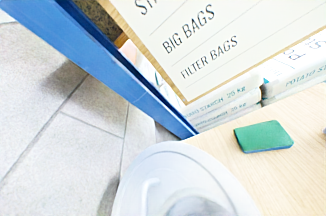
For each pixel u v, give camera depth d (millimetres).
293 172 195
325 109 208
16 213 159
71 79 376
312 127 208
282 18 169
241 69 239
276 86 523
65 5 206
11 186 168
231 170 259
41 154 220
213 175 123
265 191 206
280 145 207
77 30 176
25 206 170
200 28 174
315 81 529
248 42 196
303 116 225
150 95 301
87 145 309
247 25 175
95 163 302
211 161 132
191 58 211
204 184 125
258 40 194
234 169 257
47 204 191
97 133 356
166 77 239
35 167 203
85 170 272
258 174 225
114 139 401
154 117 377
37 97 264
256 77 466
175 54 203
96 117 385
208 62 220
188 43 190
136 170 205
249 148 237
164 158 180
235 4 153
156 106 336
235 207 98
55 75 333
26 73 269
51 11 154
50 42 184
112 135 403
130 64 313
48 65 330
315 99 226
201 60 216
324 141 189
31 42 318
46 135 243
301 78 497
